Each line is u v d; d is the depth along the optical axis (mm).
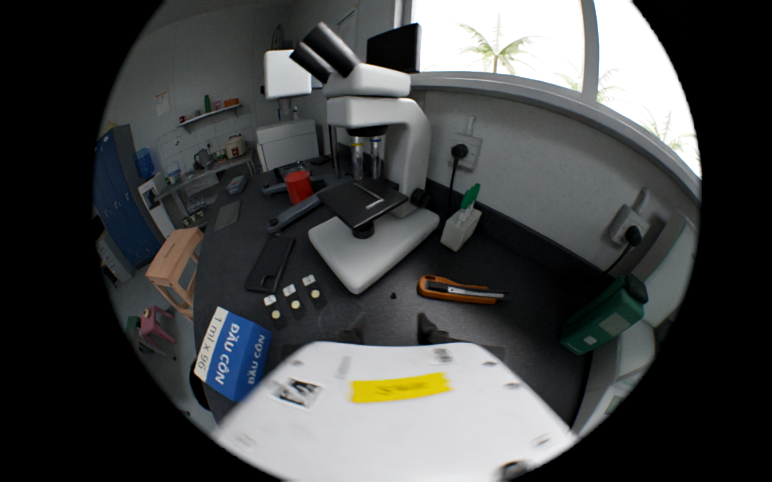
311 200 456
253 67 1178
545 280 264
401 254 309
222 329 102
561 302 204
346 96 174
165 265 250
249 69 1155
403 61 193
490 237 400
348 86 159
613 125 88
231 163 1174
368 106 192
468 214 371
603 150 146
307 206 432
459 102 356
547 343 143
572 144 198
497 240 385
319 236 316
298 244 349
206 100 865
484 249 366
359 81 153
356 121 190
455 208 462
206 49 564
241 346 98
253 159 1742
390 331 208
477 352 51
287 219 379
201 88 790
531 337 165
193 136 955
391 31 178
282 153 888
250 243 321
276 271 261
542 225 295
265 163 832
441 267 324
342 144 869
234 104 1141
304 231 389
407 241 325
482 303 246
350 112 179
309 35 95
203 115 880
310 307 226
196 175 930
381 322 221
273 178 653
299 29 942
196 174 953
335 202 271
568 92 180
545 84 212
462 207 318
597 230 184
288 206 477
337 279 286
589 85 134
